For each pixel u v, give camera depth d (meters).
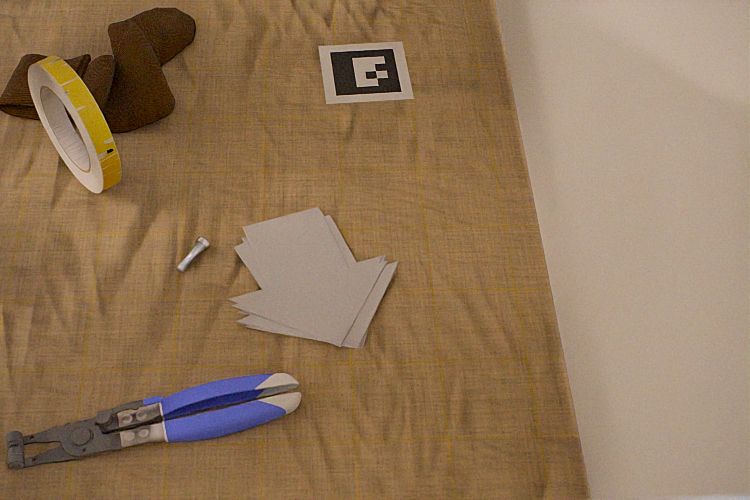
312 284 0.928
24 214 0.971
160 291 0.924
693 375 0.594
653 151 0.654
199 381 0.870
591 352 0.808
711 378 0.567
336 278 0.933
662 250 0.642
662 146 0.637
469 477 0.826
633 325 0.702
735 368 0.535
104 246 0.952
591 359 0.809
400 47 1.126
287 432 0.844
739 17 0.520
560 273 0.902
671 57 0.618
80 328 0.898
